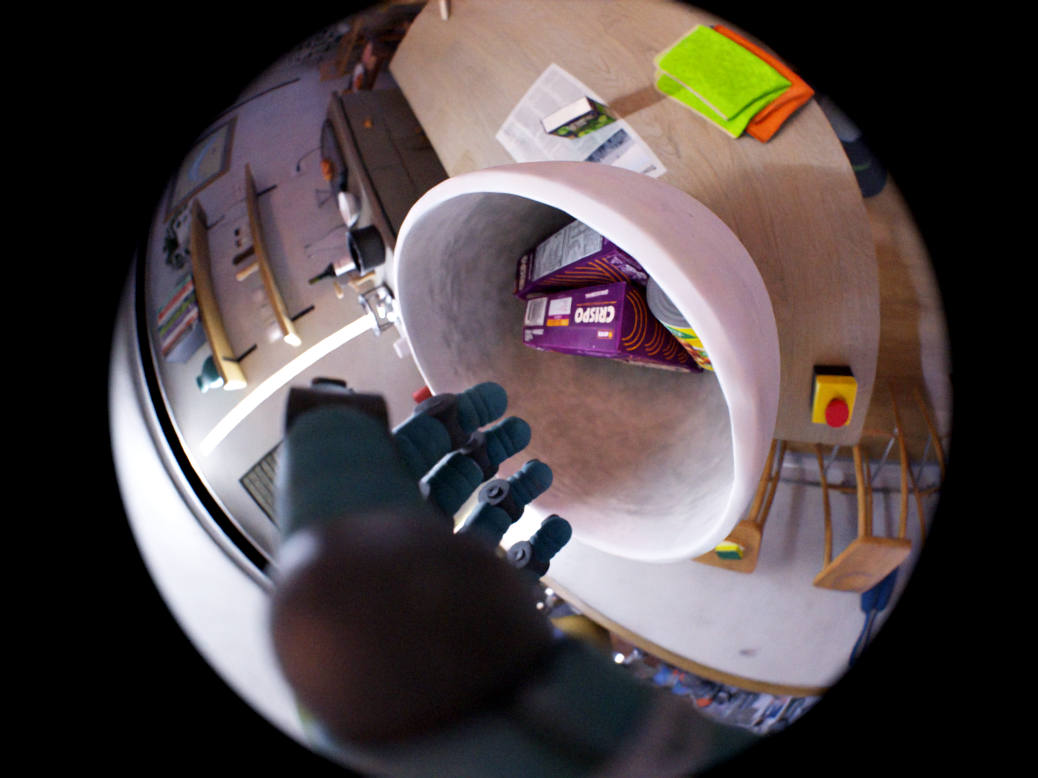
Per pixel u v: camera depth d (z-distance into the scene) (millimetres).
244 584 334
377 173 583
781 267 194
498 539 78
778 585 459
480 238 252
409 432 60
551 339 267
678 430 327
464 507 1351
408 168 651
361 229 609
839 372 169
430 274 246
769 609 406
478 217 205
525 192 73
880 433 259
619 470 348
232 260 491
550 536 81
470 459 81
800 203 122
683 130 167
